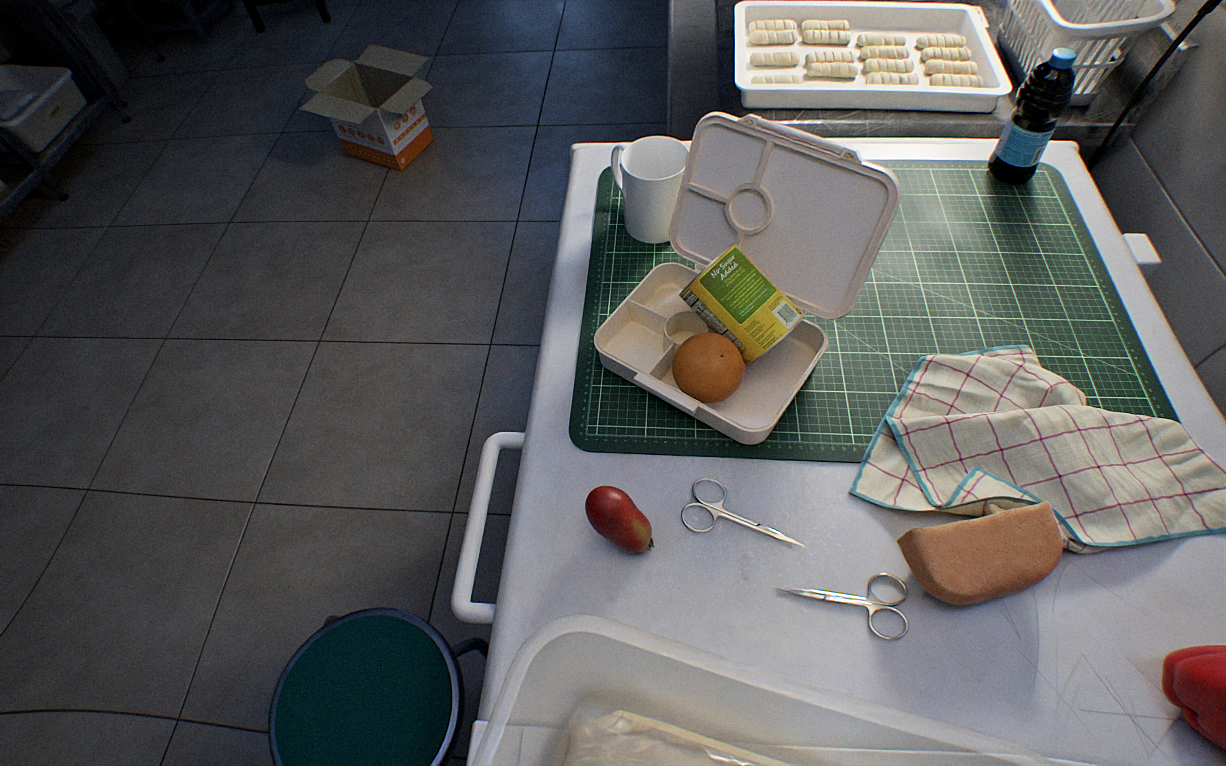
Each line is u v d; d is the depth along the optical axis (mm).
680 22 1558
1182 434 603
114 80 2960
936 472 620
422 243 2196
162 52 3171
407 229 2241
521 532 624
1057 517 564
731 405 678
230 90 2877
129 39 3290
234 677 1440
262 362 1957
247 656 1465
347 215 2308
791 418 667
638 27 2866
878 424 655
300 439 1790
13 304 2206
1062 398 631
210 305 2113
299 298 2096
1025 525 529
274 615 1516
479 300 2029
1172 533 563
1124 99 937
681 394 652
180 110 2827
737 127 657
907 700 515
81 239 2378
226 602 1542
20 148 2353
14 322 2154
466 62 2819
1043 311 716
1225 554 557
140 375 1969
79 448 1833
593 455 664
